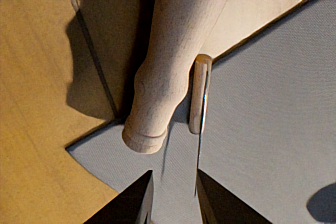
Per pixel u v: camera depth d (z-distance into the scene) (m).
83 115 0.314
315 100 0.374
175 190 0.383
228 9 0.301
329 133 0.403
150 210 0.240
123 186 0.361
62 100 0.302
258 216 0.200
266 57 0.332
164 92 0.285
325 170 0.432
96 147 0.331
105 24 0.281
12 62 0.276
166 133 0.344
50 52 0.280
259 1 0.305
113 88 0.309
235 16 0.306
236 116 0.357
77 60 0.289
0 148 0.309
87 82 0.300
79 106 0.309
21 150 0.315
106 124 0.324
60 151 0.325
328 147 0.413
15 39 0.269
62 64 0.287
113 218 0.208
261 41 0.322
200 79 0.314
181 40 0.266
